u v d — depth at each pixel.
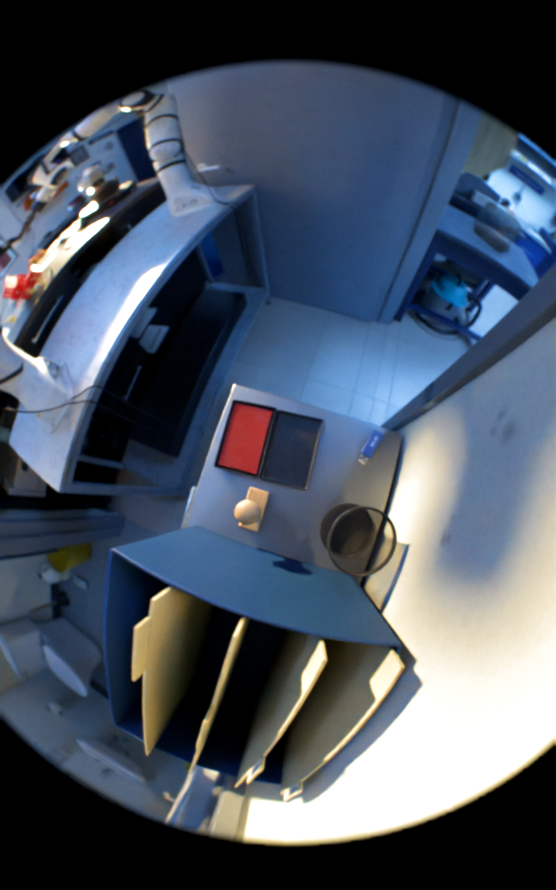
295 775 0.101
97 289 0.519
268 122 0.271
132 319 0.501
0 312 0.178
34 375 0.356
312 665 0.136
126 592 0.187
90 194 0.379
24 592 0.788
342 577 0.313
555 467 0.087
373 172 0.451
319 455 0.373
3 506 0.499
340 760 0.109
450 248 0.767
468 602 0.126
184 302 1.315
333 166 0.473
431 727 0.071
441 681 0.101
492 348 0.160
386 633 0.162
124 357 1.026
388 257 0.873
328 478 0.367
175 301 1.227
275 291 1.403
